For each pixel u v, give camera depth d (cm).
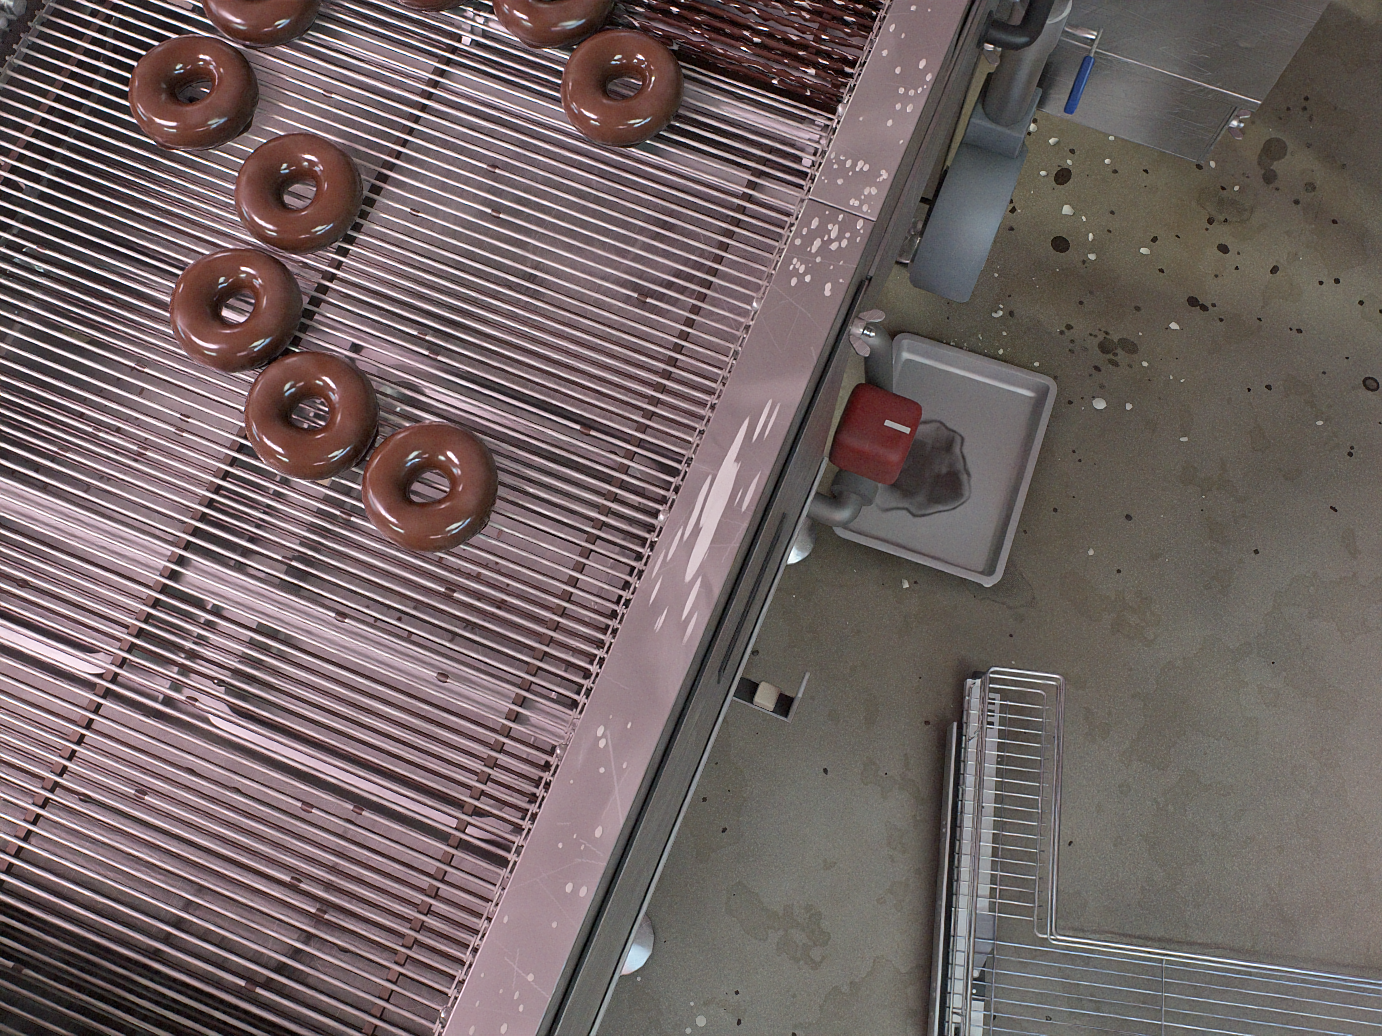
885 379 153.5
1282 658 182.7
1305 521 188.2
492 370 112.7
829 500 156.3
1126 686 181.8
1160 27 148.0
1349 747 179.2
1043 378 191.1
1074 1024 166.5
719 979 171.4
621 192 116.4
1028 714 180.8
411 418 108.3
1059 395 194.1
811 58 106.0
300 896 100.1
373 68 106.0
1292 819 176.5
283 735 105.3
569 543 113.6
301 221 98.8
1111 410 193.3
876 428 147.6
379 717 101.0
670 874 175.2
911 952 172.1
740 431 92.0
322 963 98.5
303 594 112.5
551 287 114.4
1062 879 174.6
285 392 95.4
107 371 98.7
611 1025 170.0
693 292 113.9
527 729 90.8
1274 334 196.5
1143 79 157.6
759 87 116.2
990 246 165.1
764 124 106.1
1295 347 195.8
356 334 116.8
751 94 105.1
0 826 101.5
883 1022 169.8
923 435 192.1
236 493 115.3
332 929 99.3
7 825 101.6
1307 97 207.7
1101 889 174.2
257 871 98.2
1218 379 194.5
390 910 97.4
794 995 170.8
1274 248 200.5
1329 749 179.1
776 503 98.9
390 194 117.0
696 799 177.9
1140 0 145.7
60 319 100.0
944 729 180.3
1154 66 153.6
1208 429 192.3
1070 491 189.8
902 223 120.1
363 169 117.6
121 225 117.0
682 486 91.0
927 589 185.9
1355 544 187.2
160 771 103.1
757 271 114.2
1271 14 140.7
